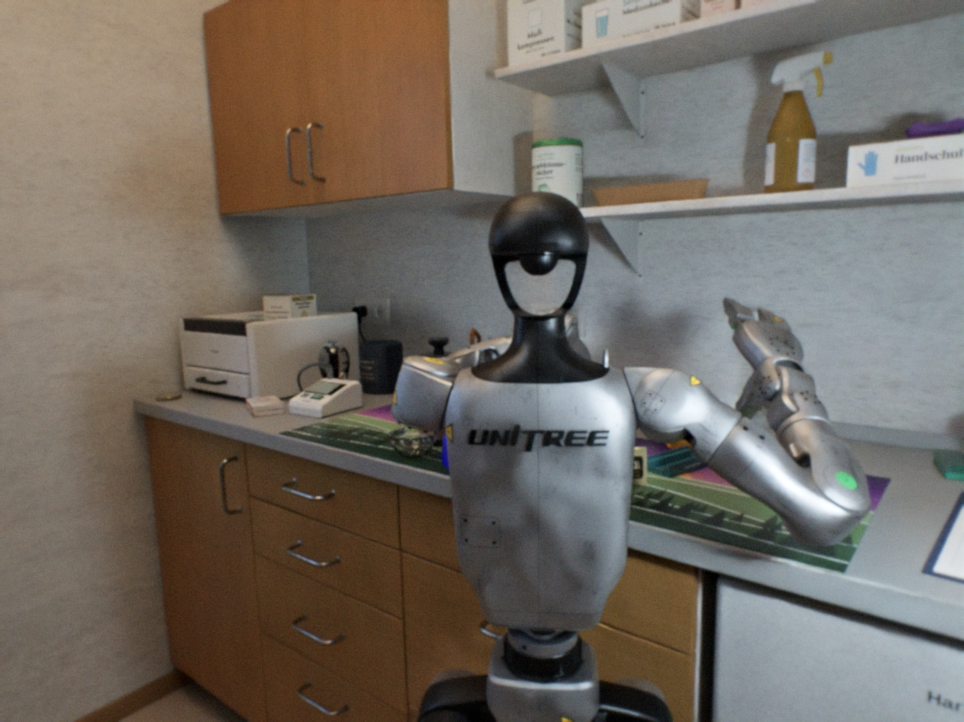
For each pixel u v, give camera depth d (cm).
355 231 203.8
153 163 178.5
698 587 86.8
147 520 184.9
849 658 74.3
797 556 75.4
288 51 162.6
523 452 68.7
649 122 140.8
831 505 62.9
